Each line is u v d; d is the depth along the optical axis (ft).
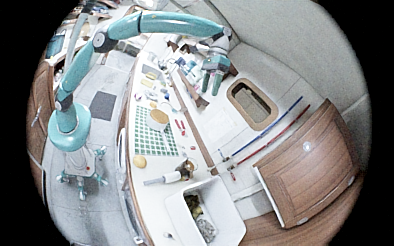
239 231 1.163
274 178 0.983
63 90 0.428
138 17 0.432
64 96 0.484
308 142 0.760
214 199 1.701
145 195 1.243
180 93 4.323
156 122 2.155
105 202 1.973
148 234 0.768
